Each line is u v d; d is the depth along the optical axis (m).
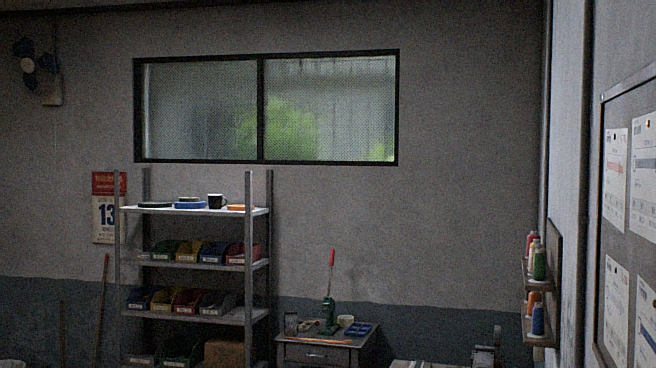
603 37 1.229
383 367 3.911
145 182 4.264
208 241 4.086
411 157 3.802
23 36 4.486
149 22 4.219
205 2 3.984
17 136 4.541
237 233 4.126
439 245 3.783
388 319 3.888
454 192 3.745
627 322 0.860
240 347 3.834
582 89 1.387
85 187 4.412
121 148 4.322
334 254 3.750
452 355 3.795
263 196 4.065
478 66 3.673
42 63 4.220
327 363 3.474
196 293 4.131
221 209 3.895
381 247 3.877
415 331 3.847
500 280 3.700
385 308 3.889
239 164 4.098
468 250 3.740
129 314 3.957
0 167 4.593
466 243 3.741
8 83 4.539
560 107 2.210
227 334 4.071
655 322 0.701
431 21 3.731
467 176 3.720
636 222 0.815
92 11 4.272
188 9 4.140
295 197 4.008
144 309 3.966
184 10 4.147
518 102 3.624
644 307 0.758
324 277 3.983
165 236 4.266
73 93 4.401
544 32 3.351
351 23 3.858
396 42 3.792
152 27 4.215
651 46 0.810
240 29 4.051
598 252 1.130
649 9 0.827
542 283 2.065
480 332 3.745
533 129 3.610
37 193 4.520
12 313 4.628
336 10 3.879
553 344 2.028
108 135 4.344
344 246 3.939
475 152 3.701
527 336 2.105
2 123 4.570
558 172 2.234
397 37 3.789
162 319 4.303
